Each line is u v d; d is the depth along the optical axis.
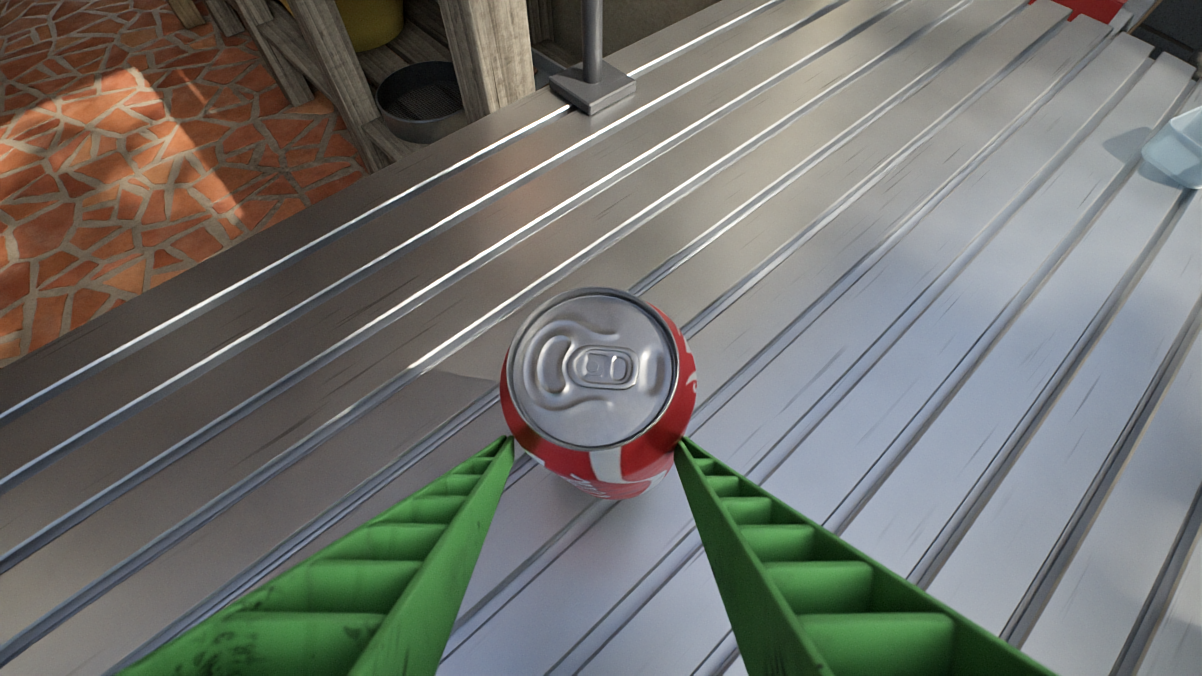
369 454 0.306
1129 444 0.319
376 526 0.098
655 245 0.392
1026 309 0.365
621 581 0.272
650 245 0.392
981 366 0.341
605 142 0.453
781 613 0.071
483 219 0.404
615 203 0.414
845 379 0.348
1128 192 0.430
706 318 0.373
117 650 0.252
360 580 0.083
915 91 0.499
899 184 0.430
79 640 0.254
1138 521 0.289
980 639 0.066
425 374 0.334
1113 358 0.345
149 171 1.457
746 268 0.381
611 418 0.145
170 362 0.337
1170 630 0.260
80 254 1.299
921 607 0.075
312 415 0.318
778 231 0.401
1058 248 0.412
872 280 0.377
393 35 1.360
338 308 0.360
